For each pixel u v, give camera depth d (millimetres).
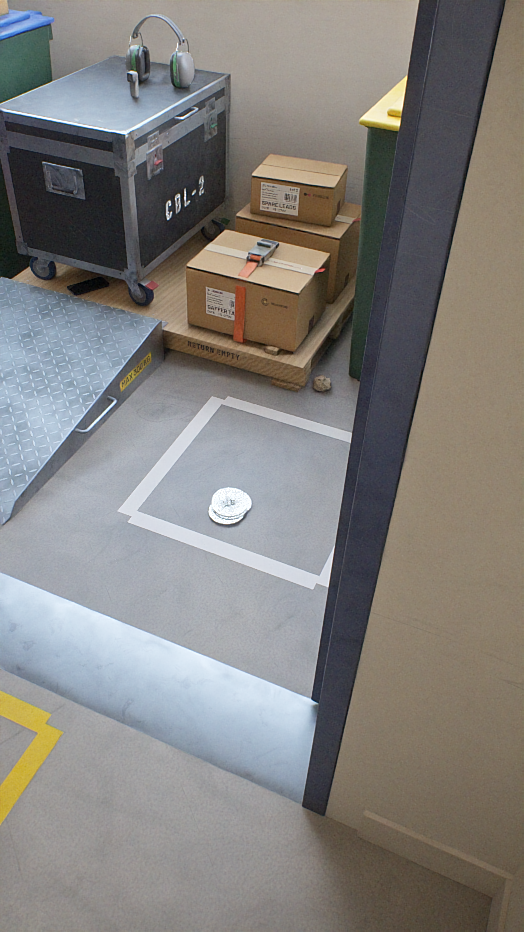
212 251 2521
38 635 1790
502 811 1228
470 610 968
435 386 784
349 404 2518
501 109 600
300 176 2615
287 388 2566
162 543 2028
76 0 2866
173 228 2685
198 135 2652
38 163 2423
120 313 2652
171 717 1644
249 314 2459
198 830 1474
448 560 930
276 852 1448
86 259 2587
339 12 2520
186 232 2788
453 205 658
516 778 1155
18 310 2672
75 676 1711
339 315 2701
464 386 769
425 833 1379
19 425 2298
